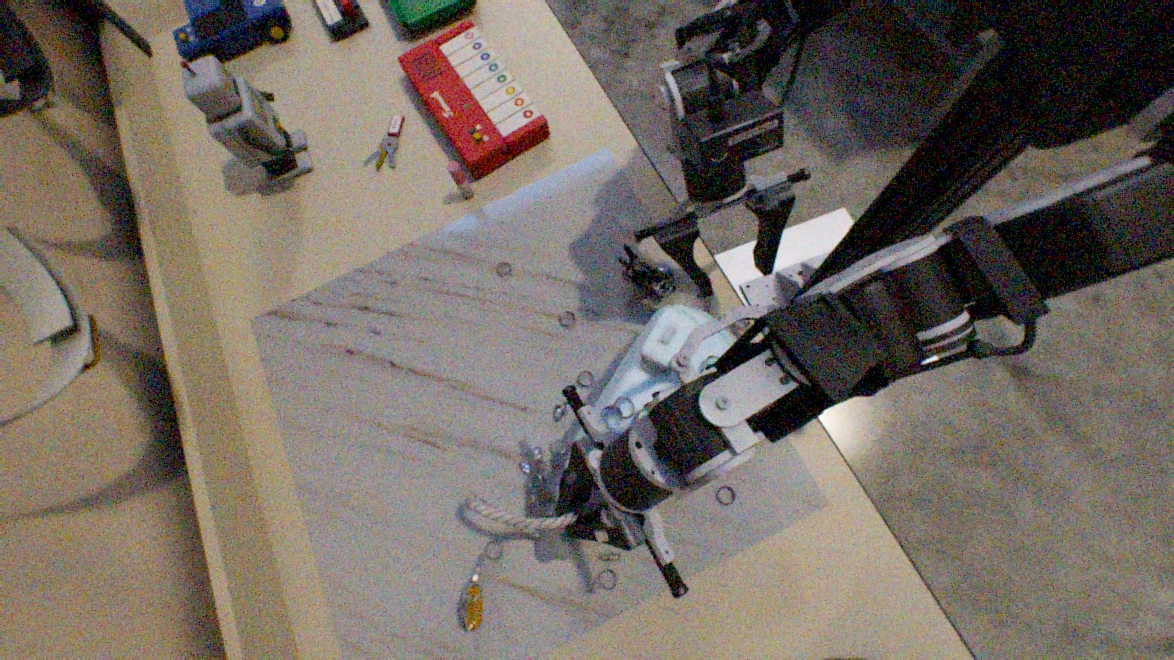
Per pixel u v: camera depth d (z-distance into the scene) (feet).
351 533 1.957
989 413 4.451
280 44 2.814
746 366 1.019
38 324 1.286
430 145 2.493
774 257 1.722
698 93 1.379
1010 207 1.223
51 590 1.338
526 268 2.220
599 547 1.847
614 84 5.968
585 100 2.474
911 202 1.960
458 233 2.311
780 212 1.639
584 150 2.387
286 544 1.983
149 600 1.568
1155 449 4.230
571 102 2.480
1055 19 1.189
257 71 2.771
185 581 1.712
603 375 2.039
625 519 1.279
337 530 1.967
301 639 1.873
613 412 1.500
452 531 1.919
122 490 1.653
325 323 2.245
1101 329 4.562
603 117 2.433
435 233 2.324
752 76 1.586
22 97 1.600
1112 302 4.622
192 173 2.602
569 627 1.779
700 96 1.382
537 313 2.151
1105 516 4.124
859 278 1.214
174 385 1.953
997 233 1.197
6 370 1.490
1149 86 1.081
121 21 2.744
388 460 2.028
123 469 1.691
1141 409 4.332
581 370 2.055
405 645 1.818
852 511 1.805
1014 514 4.198
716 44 1.542
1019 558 4.100
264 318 2.286
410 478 1.997
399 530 1.941
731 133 1.237
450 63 2.501
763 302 3.346
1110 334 4.541
